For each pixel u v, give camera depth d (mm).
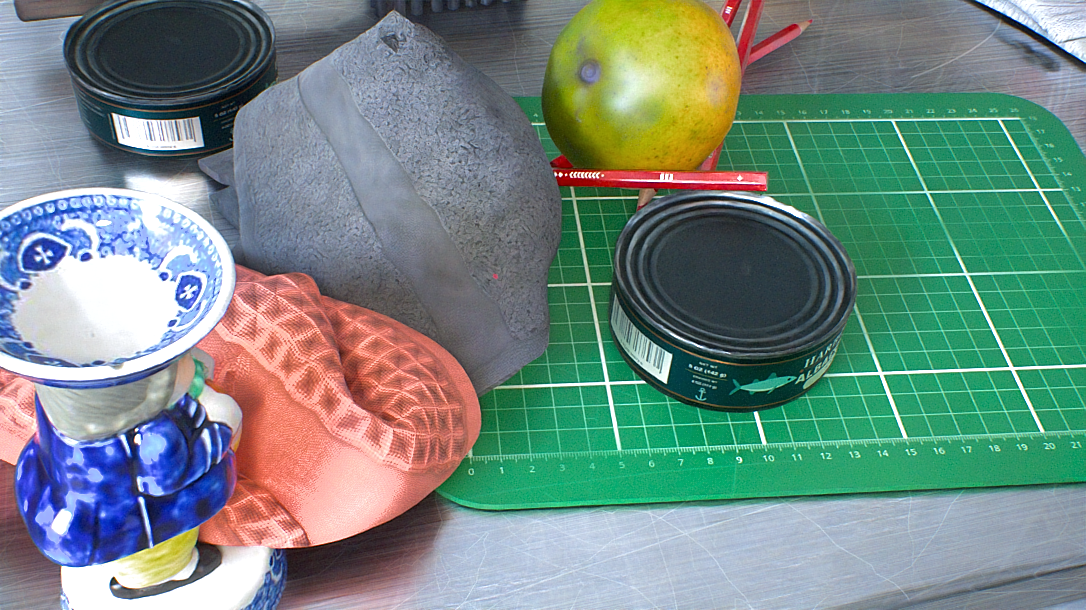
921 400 446
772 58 597
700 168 516
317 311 384
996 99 579
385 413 383
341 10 602
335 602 378
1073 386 455
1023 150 553
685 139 468
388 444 366
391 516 379
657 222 458
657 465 418
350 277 435
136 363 268
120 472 308
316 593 379
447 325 424
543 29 601
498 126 426
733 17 585
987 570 401
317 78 445
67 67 502
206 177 510
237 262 467
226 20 537
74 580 359
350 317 415
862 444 430
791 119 558
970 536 410
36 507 319
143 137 503
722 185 460
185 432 315
